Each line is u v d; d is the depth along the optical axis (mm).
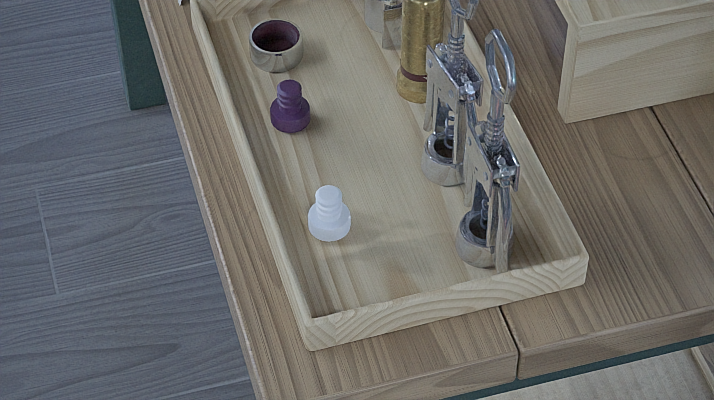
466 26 1241
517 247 1123
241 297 1102
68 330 2087
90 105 2364
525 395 1610
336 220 1119
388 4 1232
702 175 1177
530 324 1086
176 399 2014
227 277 1115
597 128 1209
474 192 1101
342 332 1064
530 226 1136
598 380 1622
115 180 2264
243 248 1132
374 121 1207
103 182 2261
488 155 1050
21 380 2034
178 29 1285
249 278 1113
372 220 1141
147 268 2156
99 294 2127
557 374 1194
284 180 1167
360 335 1073
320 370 1061
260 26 1251
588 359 1099
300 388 1051
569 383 1620
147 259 2167
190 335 2081
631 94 1207
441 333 1081
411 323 1080
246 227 1145
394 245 1125
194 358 2056
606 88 1195
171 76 1249
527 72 1250
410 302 1063
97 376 2038
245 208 1157
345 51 1258
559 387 1617
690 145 1197
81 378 2036
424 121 1184
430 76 1122
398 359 1067
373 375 1058
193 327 2090
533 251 1121
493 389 1185
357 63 1249
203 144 1200
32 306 2114
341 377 1057
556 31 1282
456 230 1134
